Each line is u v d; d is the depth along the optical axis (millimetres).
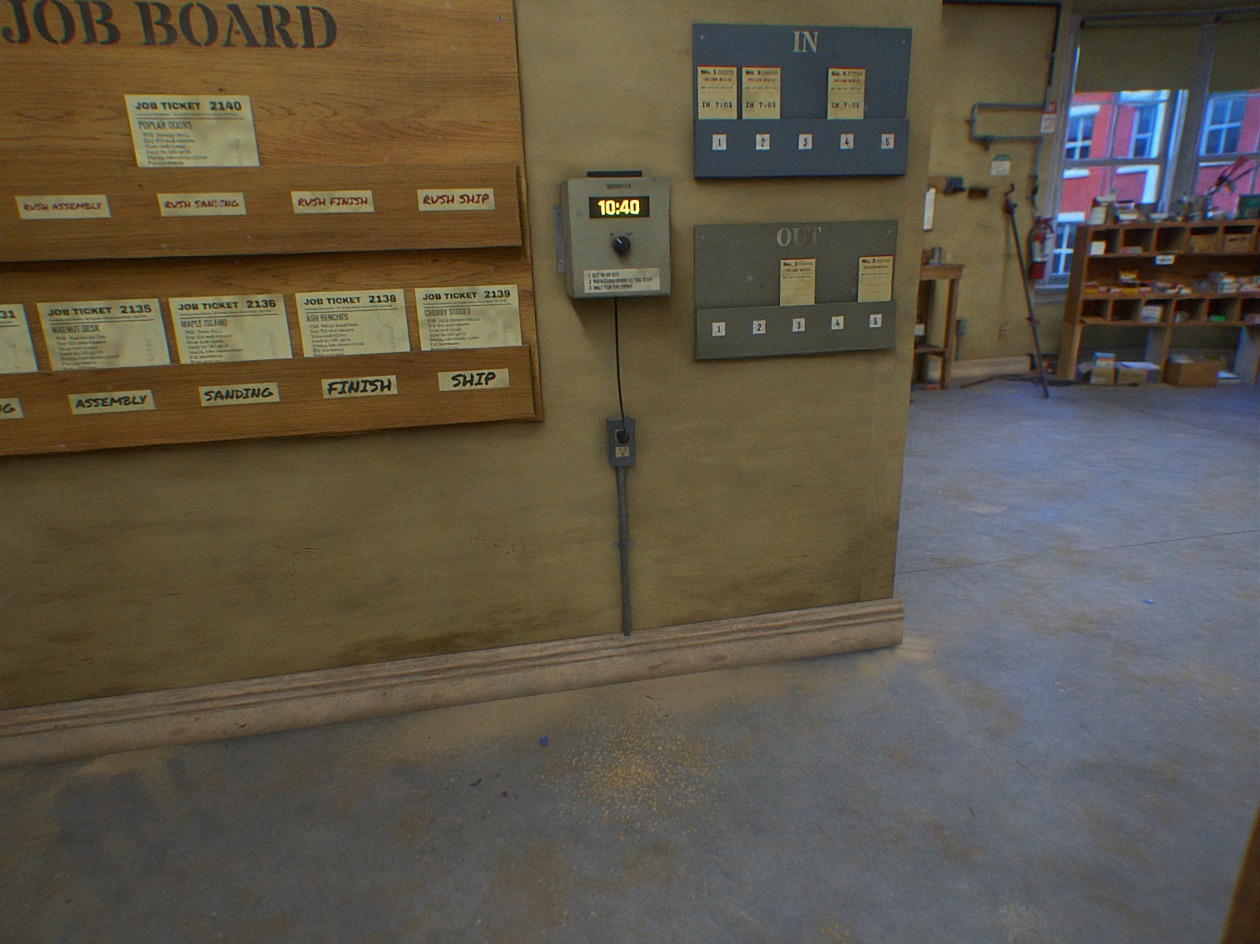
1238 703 1814
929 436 4227
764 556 1971
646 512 1866
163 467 1610
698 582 1954
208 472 1631
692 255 1701
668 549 1909
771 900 1315
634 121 1593
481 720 1833
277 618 1758
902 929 1254
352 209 1487
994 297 5721
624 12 1529
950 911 1284
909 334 1866
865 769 1628
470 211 1532
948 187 5355
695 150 1619
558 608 1896
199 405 1538
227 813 1555
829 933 1250
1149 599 2328
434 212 1519
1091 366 5514
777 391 1841
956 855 1398
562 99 1553
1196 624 2175
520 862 1411
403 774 1654
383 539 1753
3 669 1668
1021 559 2633
